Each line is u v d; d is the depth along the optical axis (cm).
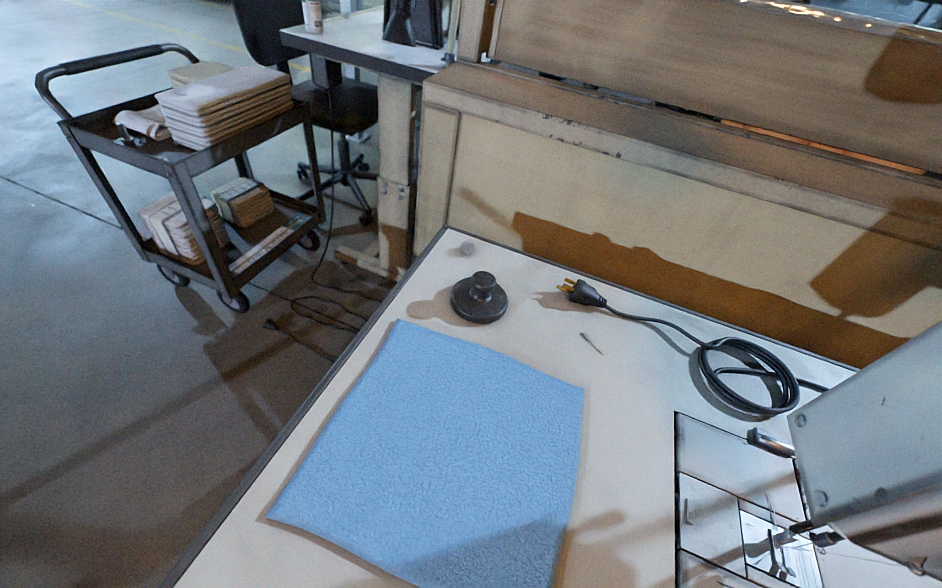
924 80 55.5
